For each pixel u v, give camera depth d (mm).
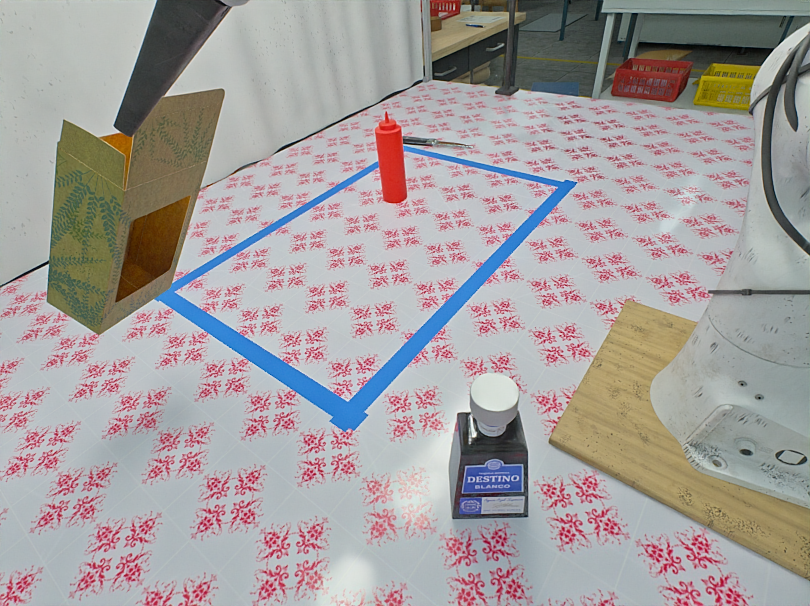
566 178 1000
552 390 571
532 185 989
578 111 1307
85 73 857
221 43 1041
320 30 1255
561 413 545
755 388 415
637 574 410
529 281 739
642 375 563
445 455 515
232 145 1167
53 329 751
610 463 479
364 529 460
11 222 852
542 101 1398
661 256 760
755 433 432
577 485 476
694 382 463
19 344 729
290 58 1208
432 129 1298
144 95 295
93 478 532
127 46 904
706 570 407
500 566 424
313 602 415
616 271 740
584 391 552
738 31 4166
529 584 411
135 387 636
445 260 804
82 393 636
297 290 775
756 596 389
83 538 478
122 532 479
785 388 401
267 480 511
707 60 4244
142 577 444
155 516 490
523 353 622
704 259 744
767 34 4060
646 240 798
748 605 385
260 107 1179
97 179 354
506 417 354
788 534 413
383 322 694
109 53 886
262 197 1059
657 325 625
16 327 763
